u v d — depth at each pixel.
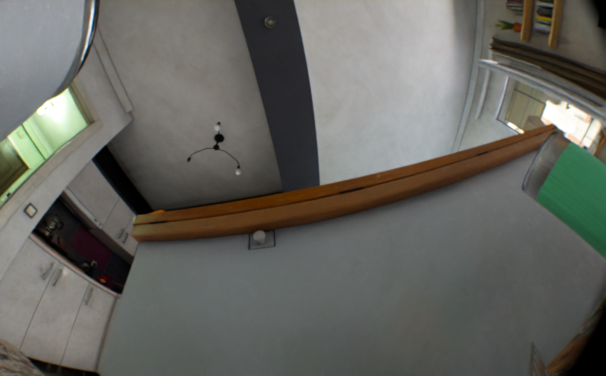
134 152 2.413
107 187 1.929
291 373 0.162
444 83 1.743
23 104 0.172
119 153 2.415
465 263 0.183
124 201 2.173
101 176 1.865
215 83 1.914
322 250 0.302
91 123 1.498
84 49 0.261
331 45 1.653
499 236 0.176
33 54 0.141
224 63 1.787
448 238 0.228
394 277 0.224
